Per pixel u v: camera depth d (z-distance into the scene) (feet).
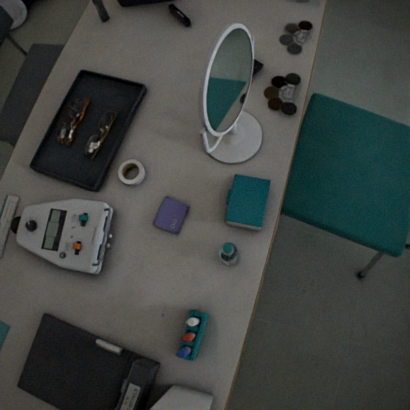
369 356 4.436
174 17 3.200
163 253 2.594
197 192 2.701
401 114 5.348
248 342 4.634
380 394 4.283
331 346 4.522
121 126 2.891
